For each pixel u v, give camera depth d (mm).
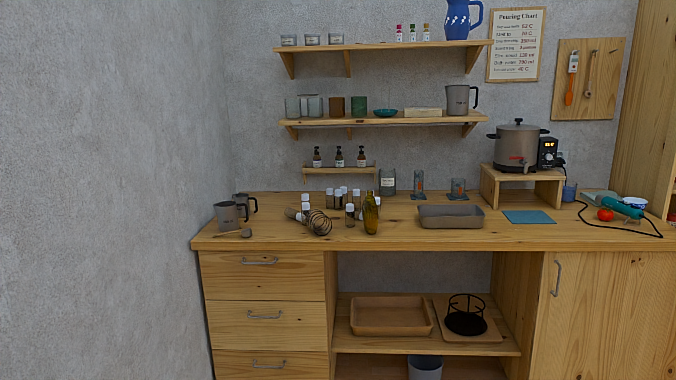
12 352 825
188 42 1641
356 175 2142
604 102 1935
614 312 1605
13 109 832
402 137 2068
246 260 1655
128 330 1219
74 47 1006
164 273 1434
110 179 1141
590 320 1622
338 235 1609
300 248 1578
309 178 2166
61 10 965
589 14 1849
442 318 2026
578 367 1687
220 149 1982
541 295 1606
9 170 822
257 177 2185
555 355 1679
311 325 1721
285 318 1720
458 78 1968
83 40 1038
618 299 1588
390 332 1918
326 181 2164
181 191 1569
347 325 2023
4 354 807
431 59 1952
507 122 2010
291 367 1790
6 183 815
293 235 1623
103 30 1117
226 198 2059
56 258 943
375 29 1931
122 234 1194
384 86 2003
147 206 1329
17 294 838
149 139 1345
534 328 1657
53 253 934
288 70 1923
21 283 848
